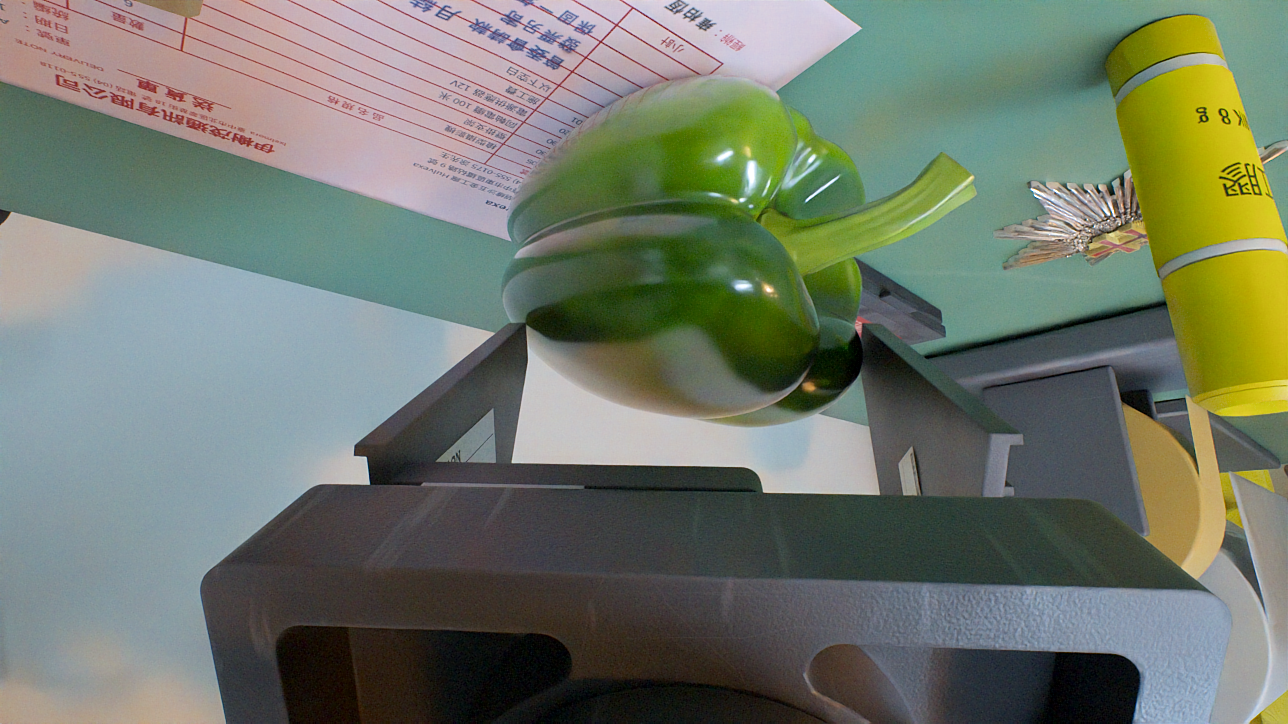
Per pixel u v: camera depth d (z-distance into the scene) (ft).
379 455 0.302
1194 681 0.208
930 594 0.206
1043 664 0.260
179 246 0.820
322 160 0.642
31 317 0.889
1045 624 0.206
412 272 0.890
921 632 0.210
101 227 0.775
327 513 0.253
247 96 0.554
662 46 0.498
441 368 1.264
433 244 0.812
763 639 0.214
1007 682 0.263
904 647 0.262
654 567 0.215
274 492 1.031
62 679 0.829
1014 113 0.574
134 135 0.608
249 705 0.235
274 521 0.248
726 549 0.225
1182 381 1.123
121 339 0.948
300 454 1.068
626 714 0.210
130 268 0.974
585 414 1.467
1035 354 1.069
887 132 0.600
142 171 0.664
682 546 0.227
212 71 0.526
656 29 0.483
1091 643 0.207
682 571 0.213
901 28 0.484
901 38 0.493
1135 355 0.987
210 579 0.223
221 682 0.233
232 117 0.582
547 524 0.243
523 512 0.252
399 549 0.228
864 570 0.212
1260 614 1.471
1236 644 1.489
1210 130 0.438
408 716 0.286
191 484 0.963
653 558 0.220
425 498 0.264
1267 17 0.473
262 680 0.232
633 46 0.498
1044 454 1.071
